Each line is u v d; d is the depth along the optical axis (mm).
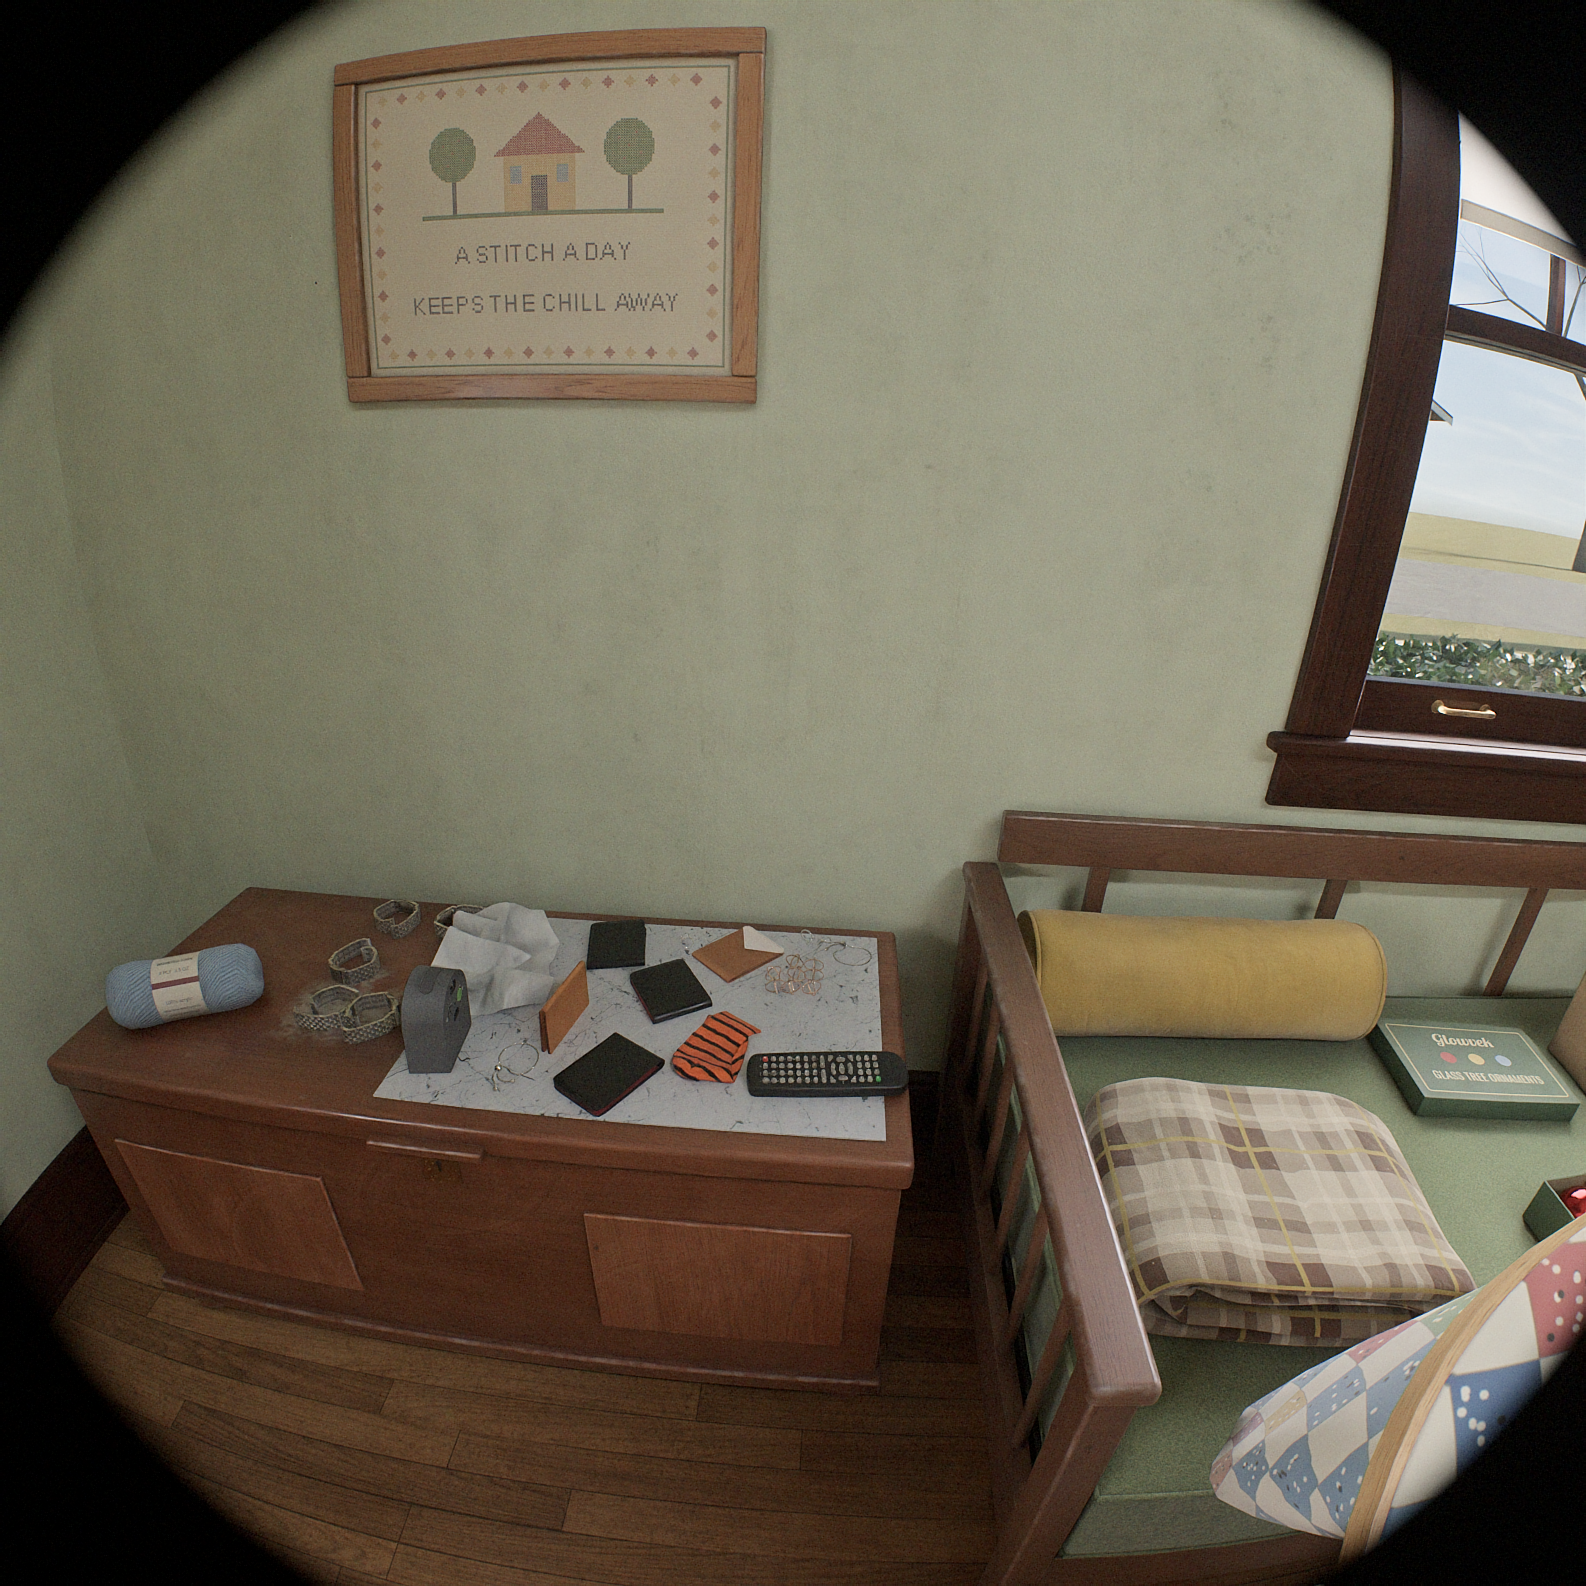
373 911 1256
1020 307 973
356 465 1082
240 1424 961
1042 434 1034
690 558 1119
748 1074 950
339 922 1221
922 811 1260
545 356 1012
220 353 1021
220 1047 950
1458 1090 1002
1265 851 1197
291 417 1056
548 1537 899
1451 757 1143
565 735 1234
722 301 979
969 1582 874
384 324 999
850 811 1265
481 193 932
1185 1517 639
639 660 1181
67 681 1153
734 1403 1085
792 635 1156
